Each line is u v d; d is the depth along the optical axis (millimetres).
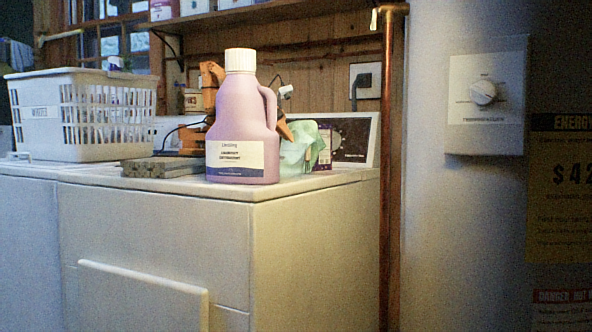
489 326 968
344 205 1277
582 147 904
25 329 1548
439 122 1009
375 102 1665
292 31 1831
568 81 892
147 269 1159
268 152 1023
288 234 1065
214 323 1048
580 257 924
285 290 1067
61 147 1619
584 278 930
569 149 903
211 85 1319
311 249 1149
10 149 2977
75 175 1293
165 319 1093
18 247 1530
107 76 1618
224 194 1005
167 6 1999
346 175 1279
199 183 1057
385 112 1125
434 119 1019
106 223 1234
